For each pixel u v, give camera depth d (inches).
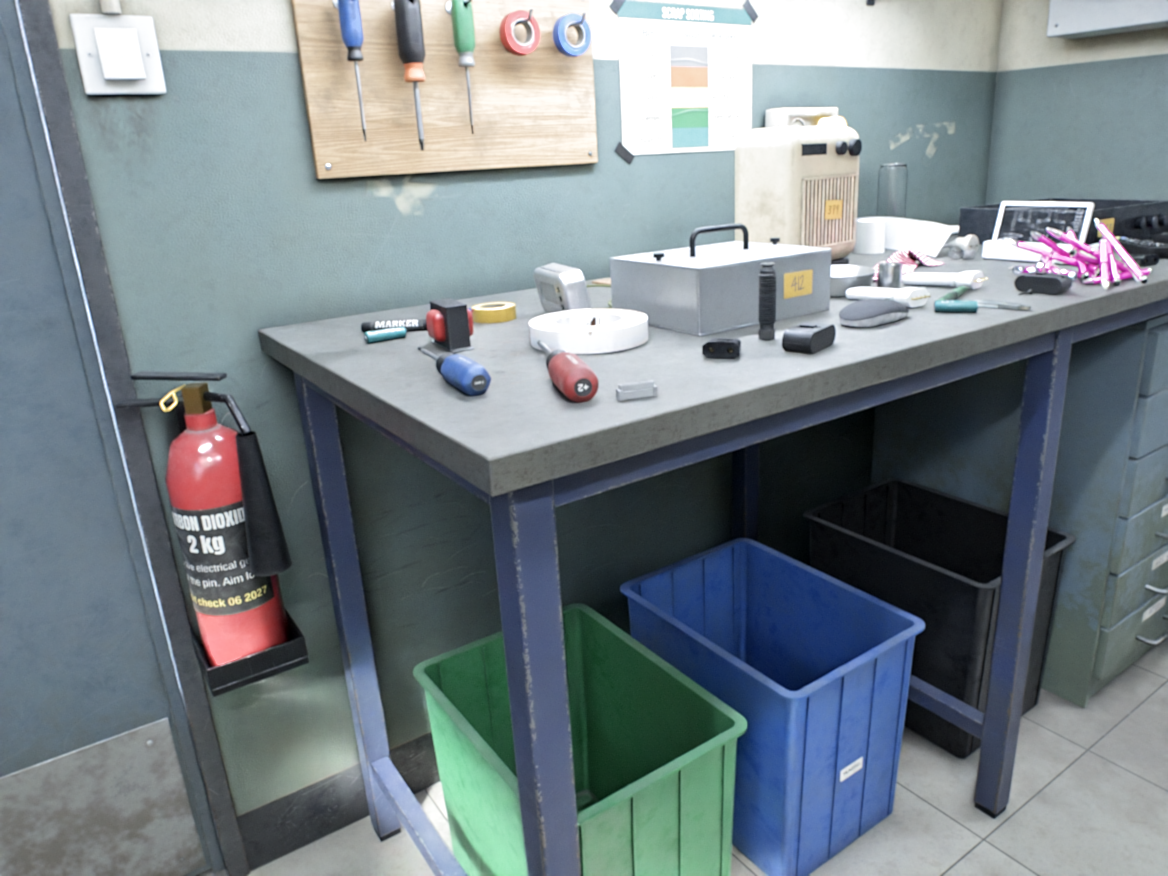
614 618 64.01
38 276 38.98
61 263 38.94
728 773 41.32
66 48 36.48
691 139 57.56
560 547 59.31
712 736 42.95
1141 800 52.87
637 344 35.31
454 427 25.76
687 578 57.61
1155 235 59.35
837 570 62.70
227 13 39.77
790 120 59.99
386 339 39.01
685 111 56.71
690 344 35.27
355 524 49.82
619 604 63.97
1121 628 60.78
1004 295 42.73
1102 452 56.61
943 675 56.70
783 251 40.01
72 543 42.44
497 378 31.33
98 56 36.94
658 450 28.26
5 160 37.23
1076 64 70.33
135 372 41.10
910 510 68.86
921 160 72.67
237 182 41.78
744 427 30.45
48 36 35.83
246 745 49.02
